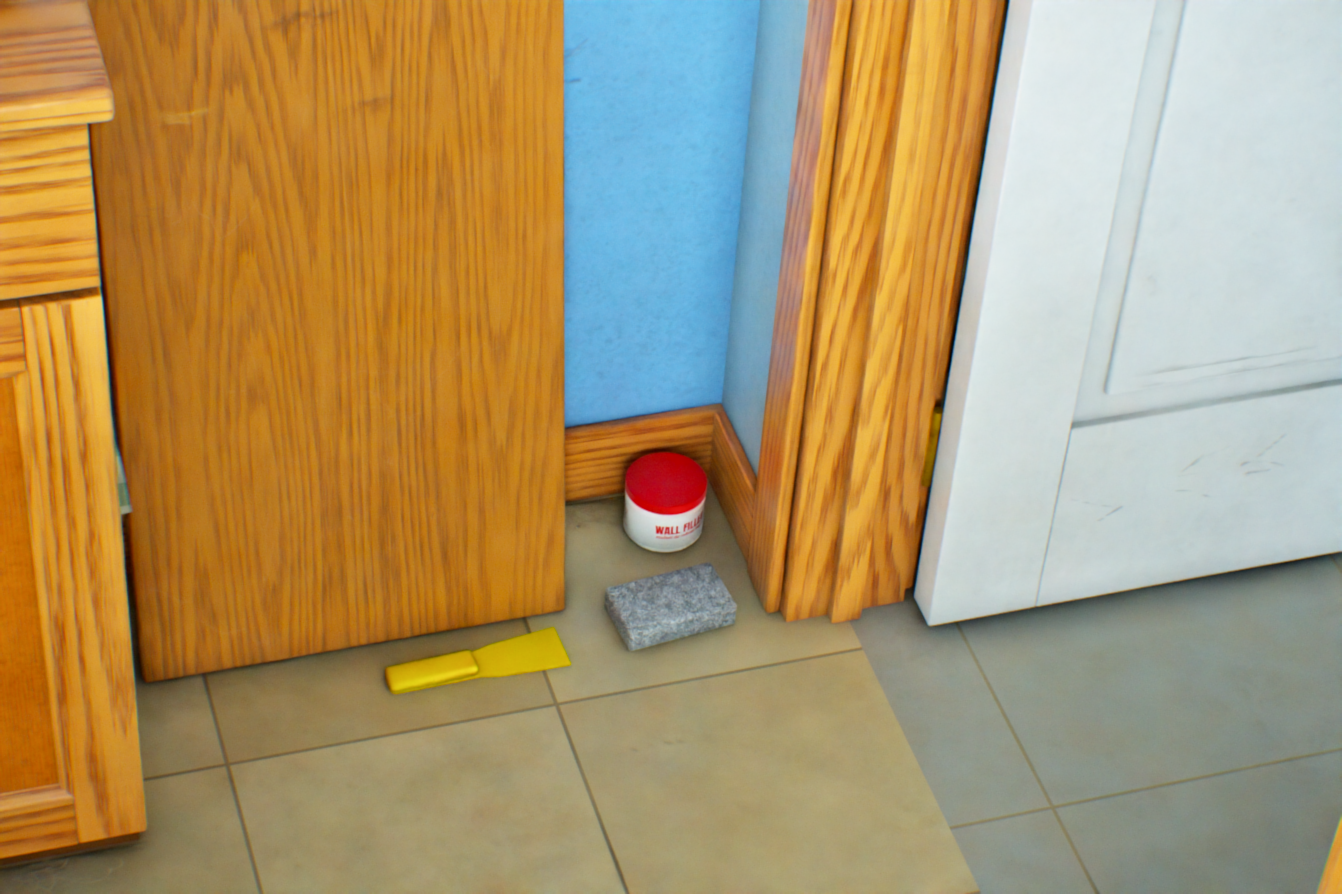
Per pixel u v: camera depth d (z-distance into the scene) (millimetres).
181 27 2385
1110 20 2403
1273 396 2766
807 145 2513
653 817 2654
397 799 2652
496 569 2781
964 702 2782
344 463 2664
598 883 2594
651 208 2747
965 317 2617
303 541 2696
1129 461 2765
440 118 2502
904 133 2467
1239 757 2752
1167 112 2493
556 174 2566
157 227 2477
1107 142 2490
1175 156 2529
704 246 2797
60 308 2081
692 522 2892
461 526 2741
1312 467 2850
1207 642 2861
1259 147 2551
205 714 2713
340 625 2761
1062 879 2630
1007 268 2553
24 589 2259
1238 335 2700
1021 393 2661
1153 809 2698
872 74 2430
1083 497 2779
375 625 2773
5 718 2343
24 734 2361
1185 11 2427
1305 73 2510
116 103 2404
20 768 2385
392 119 2489
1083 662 2831
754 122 2696
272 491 2656
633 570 2886
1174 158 2530
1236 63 2479
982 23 2429
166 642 2711
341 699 2737
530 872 2599
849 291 2584
